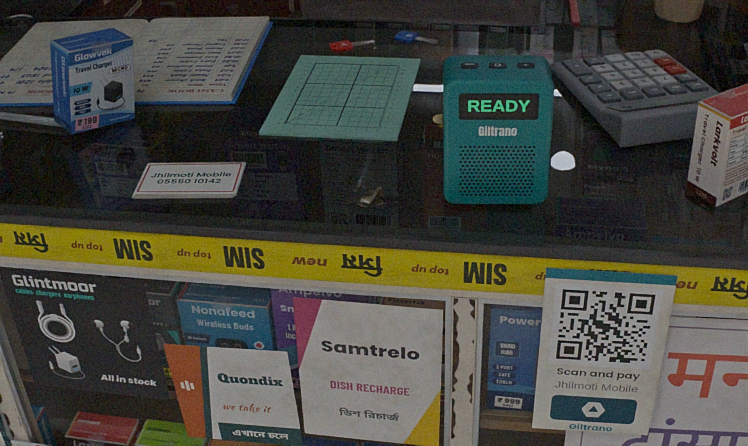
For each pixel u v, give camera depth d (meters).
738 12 1.165
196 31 1.139
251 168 0.886
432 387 0.888
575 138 0.909
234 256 0.828
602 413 0.857
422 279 0.808
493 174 0.798
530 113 0.765
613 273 0.771
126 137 0.947
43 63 1.087
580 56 1.062
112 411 1.268
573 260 0.773
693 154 0.807
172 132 0.951
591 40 1.098
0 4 1.773
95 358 0.942
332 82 1.021
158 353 0.922
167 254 0.839
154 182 0.864
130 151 0.923
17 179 0.889
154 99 1.005
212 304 0.928
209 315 0.936
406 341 0.862
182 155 0.912
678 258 0.749
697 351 0.816
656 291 0.774
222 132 0.946
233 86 1.008
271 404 0.935
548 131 0.773
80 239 0.847
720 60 1.047
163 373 0.937
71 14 1.717
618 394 0.841
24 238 0.858
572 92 0.977
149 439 1.072
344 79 1.026
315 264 0.818
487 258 0.786
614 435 0.886
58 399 1.289
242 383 0.925
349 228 0.799
